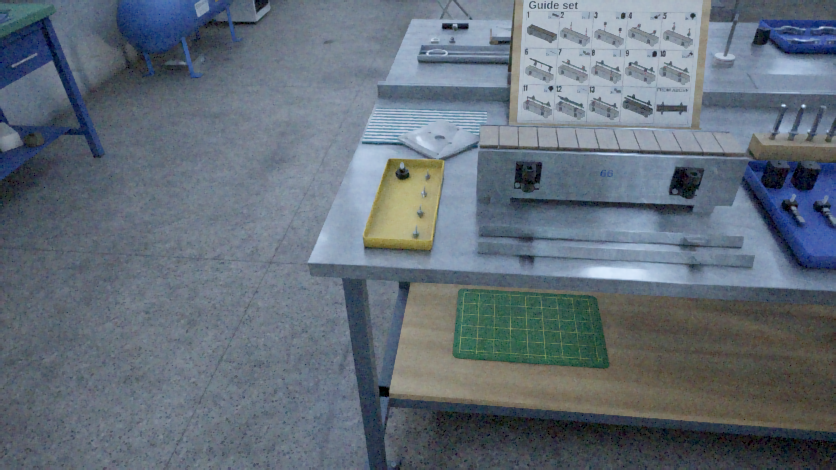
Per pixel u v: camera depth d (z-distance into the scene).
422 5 5.457
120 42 4.154
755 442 1.654
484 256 1.027
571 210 1.139
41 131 3.003
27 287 2.272
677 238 1.037
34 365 1.945
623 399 1.520
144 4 3.623
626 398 1.522
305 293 2.209
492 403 1.531
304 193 2.792
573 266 1.000
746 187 1.193
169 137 3.313
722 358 1.625
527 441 1.672
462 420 1.734
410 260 1.022
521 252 1.003
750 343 1.668
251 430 1.721
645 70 1.367
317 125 3.400
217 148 3.190
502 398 1.530
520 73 1.398
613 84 1.379
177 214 2.668
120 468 1.630
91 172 3.002
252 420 1.750
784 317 1.749
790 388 1.537
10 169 2.683
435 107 1.548
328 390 1.835
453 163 1.300
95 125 3.464
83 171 3.013
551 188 1.121
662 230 1.079
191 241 2.495
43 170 3.030
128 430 1.730
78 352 1.988
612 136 1.113
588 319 1.755
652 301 1.818
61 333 2.064
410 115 1.502
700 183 1.071
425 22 2.174
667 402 1.509
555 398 1.527
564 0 1.367
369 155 1.339
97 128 3.429
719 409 1.488
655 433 1.685
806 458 1.610
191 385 1.863
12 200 2.796
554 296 1.841
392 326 1.783
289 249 2.435
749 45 1.893
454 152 1.323
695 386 1.549
